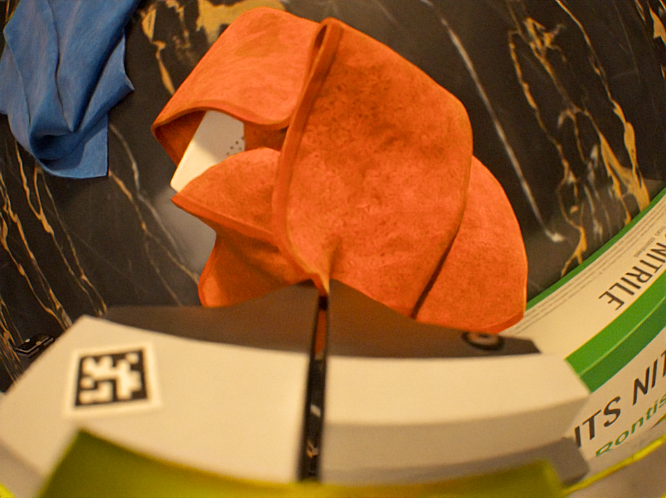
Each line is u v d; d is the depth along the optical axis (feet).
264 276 0.431
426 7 0.455
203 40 0.499
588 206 0.512
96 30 0.451
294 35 0.429
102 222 0.607
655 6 0.334
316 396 0.661
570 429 0.365
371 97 0.308
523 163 0.509
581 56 0.436
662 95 0.413
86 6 0.439
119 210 0.596
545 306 0.520
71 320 0.695
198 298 0.626
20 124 0.498
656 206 0.457
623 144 0.468
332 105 0.301
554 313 0.486
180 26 0.492
